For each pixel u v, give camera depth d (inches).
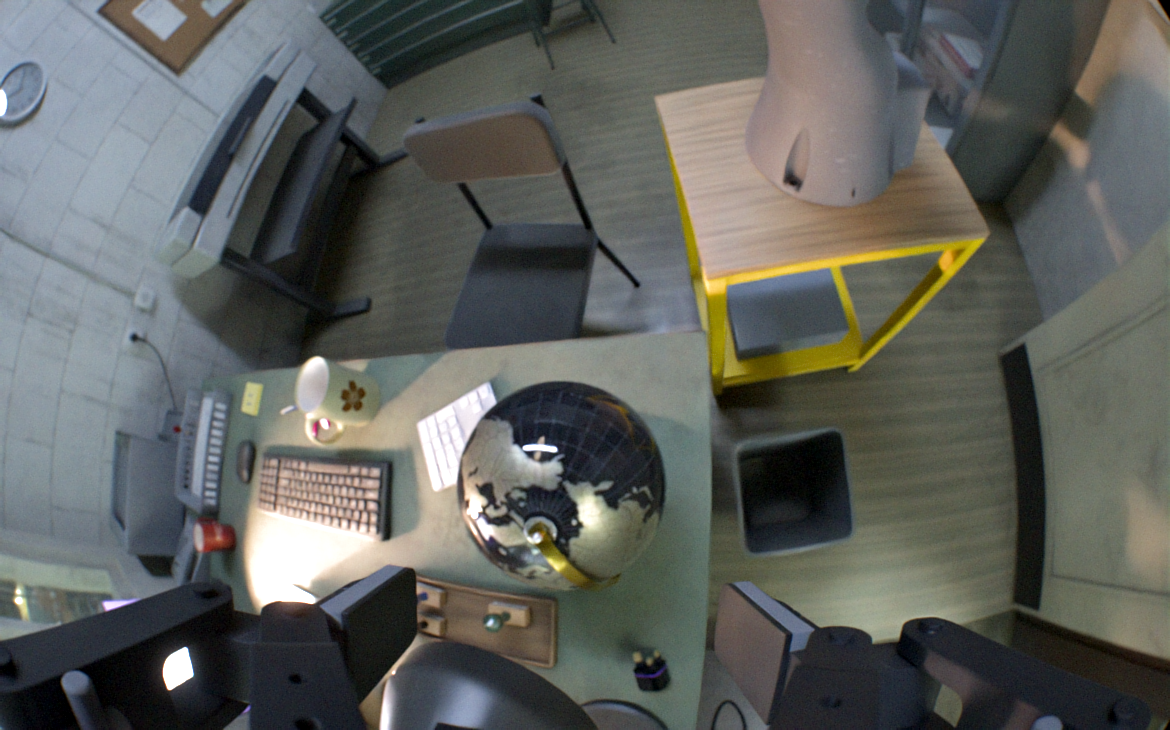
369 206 82.55
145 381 43.88
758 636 2.78
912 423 39.02
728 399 47.75
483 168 31.92
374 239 78.11
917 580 33.82
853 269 46.00
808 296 38.06
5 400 17.06
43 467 23.12
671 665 17.01
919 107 13.68
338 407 23.95
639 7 74.71
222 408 35.45
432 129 28.66
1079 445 19.56
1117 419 13.92
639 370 21.70
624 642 18.10
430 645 7.25
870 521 38.16
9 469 16.41
